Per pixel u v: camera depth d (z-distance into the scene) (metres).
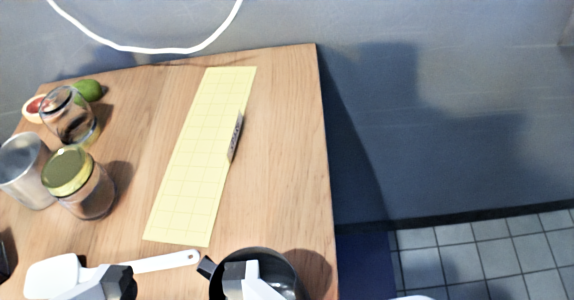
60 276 0.420
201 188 0.492
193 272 0.422
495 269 1.196
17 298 0.419
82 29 0.581
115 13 0.600
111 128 0.594
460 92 0.769
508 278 1.167
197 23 0.629
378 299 1.206
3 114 0.800
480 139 0.906
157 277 0.422
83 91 0.611
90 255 0.450
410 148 0.936
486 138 0.902
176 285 0.414
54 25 0.608
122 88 0.658
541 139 0.905
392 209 1.212
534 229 1.259
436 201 1.175
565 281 1.116
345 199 1.149
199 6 0.600
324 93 0.776
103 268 0.147
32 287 0.412
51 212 0.502
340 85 0.757
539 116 0.828
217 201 0.476
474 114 0.827
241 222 0.456
